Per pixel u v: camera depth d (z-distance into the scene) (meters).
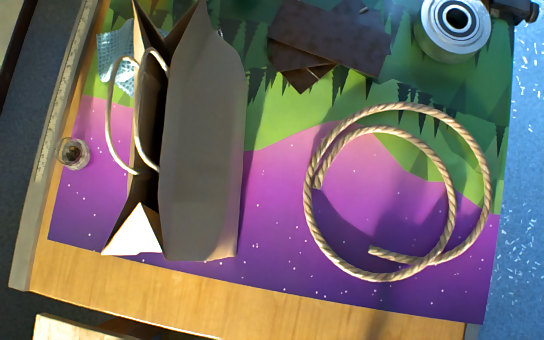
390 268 0.666
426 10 0.680
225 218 0.492
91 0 0.716
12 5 1.561
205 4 0.426
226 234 0.515
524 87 1.651
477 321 0.653
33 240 0.656
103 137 0.696
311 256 0.669
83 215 0.677
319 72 0.706
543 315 1.517
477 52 0.719
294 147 0.694
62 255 0.668
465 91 0.708
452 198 0.670
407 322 0.654
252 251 0.670
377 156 0.692
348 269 0.654
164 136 0.399
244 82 0.619
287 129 0.698
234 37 0.721
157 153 0.650
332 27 0.699
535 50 1.676
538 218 1.573
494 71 0.714
